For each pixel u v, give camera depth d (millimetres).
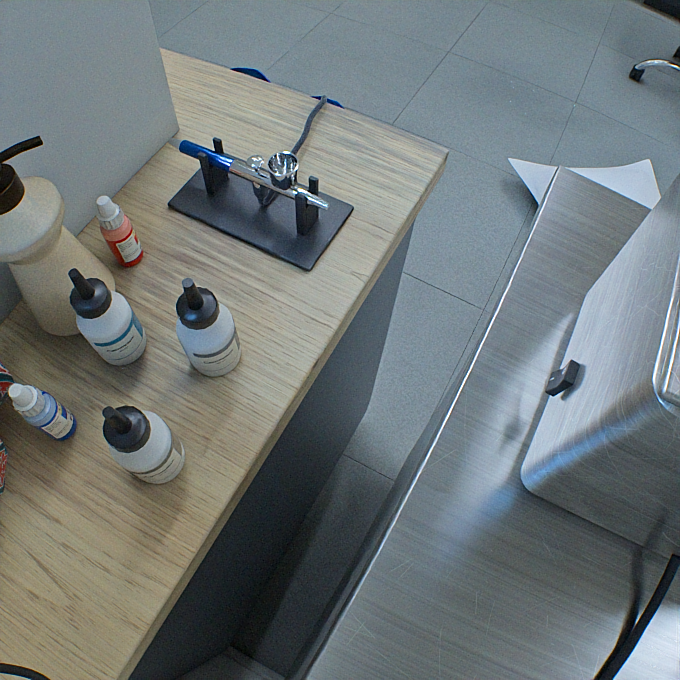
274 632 1010
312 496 969
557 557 277
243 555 589
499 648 255
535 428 312
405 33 1919
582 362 269
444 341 1322
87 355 412
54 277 358
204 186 486
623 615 261
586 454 216
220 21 1934
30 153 369
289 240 459
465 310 1364
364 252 463
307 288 445
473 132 1669
